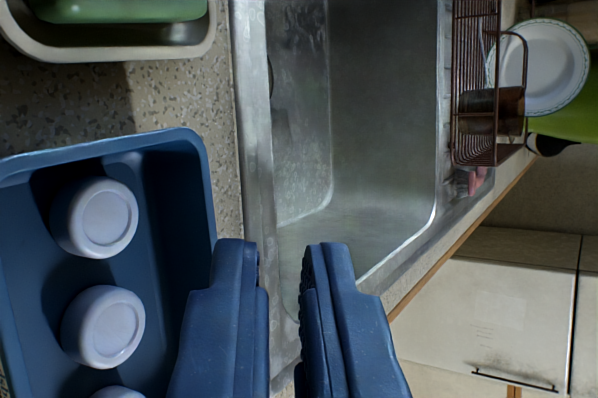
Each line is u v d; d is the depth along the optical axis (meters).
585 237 2.379
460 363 2.239
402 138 0.756
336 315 0.102
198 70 0.293
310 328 0.100
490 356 2.162
